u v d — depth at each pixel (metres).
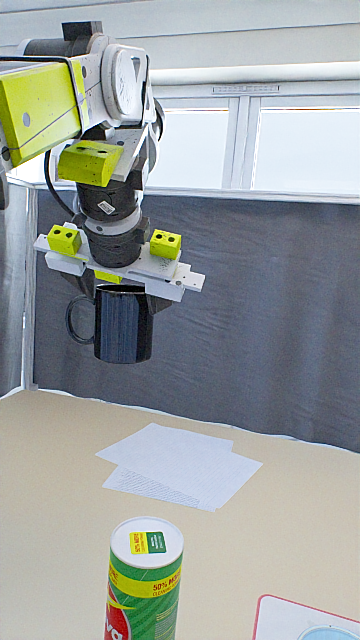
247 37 1.779
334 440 1.020
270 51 1.761
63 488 0.751
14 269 1.152
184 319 1.089
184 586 0.554
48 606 0.506
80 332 1.176
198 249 1.054
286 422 1.056
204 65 1.845
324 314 0.984
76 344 1.188
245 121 1.987
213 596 0.541
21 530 0.634
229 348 1.068
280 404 1.047
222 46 1.813
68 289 1.188
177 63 1.877
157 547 0.369
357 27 1.658
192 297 1.074
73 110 0.247
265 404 1.047
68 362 1.218
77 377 1.197
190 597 0.537
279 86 1.924
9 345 1.170
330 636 0.397
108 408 1.140
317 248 0.977
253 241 1.014
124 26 1.907
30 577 0.547
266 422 1.053
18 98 0.198
